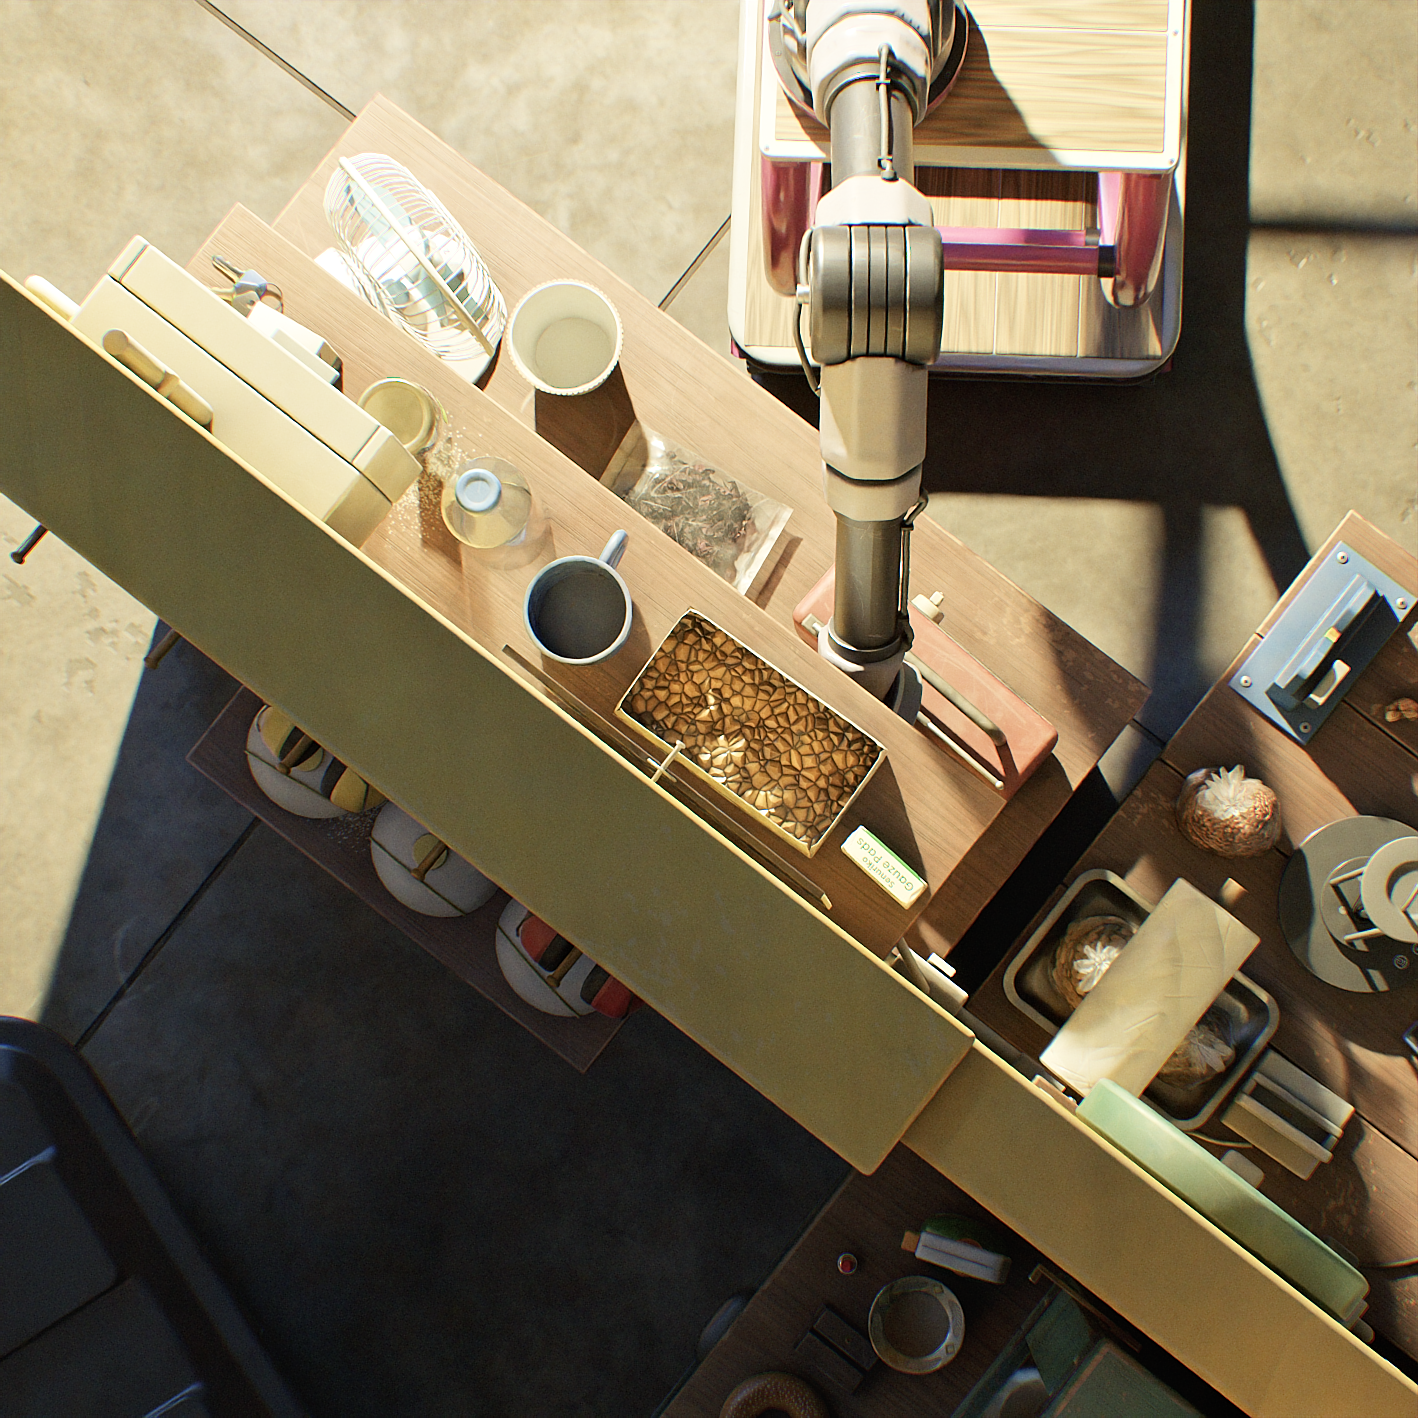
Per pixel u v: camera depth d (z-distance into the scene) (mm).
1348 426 4780
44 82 4860
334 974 4772
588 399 3822
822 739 3372
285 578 2669
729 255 4818
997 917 4752
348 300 3441
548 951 3500
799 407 4802
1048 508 4784
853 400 3292
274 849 4785
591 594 3412
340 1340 4742
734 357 4809
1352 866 3782
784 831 3325
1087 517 4782
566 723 2656
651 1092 4750
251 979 4775
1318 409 4782
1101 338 4601
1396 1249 3800
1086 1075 3408
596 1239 4740
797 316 3304
